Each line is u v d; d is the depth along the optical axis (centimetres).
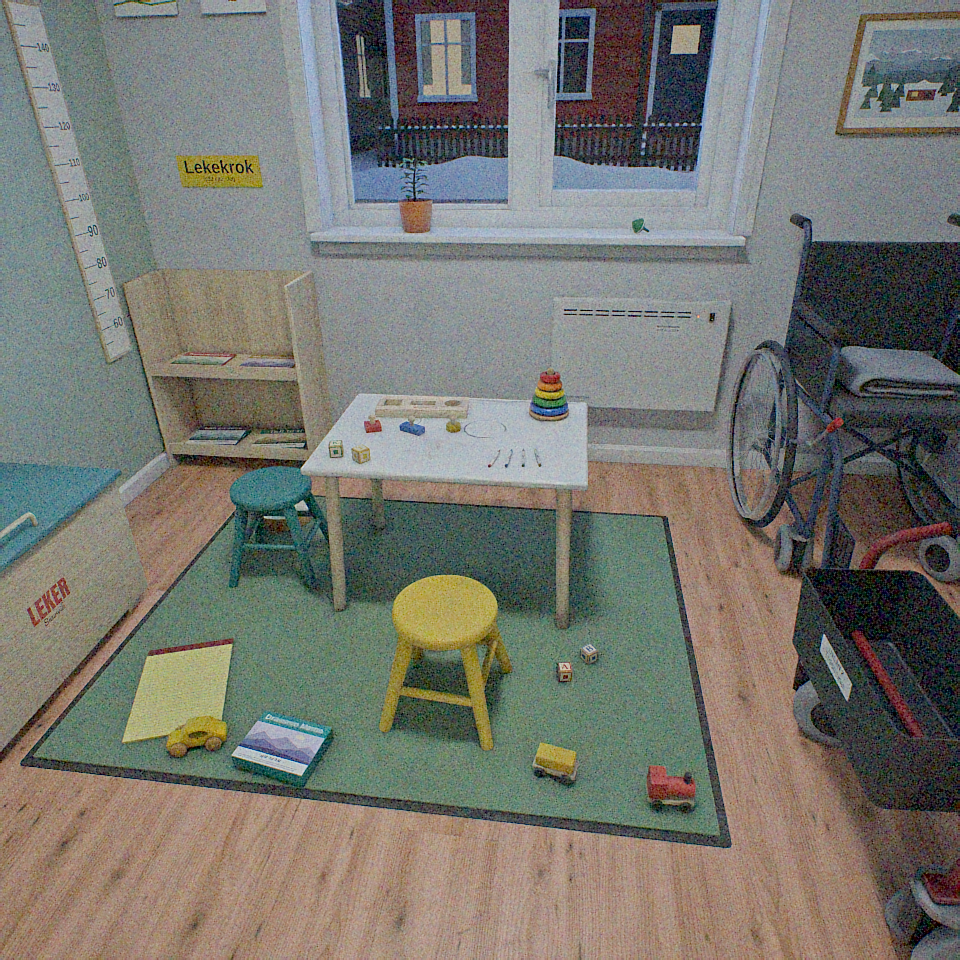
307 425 252.3
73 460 219.3
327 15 220.8
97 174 223.1
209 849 131.5
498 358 256.5
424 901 122.4
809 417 251.3
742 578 203.2
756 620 186.9
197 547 221.3
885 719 98.7
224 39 217.5
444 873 126.8
